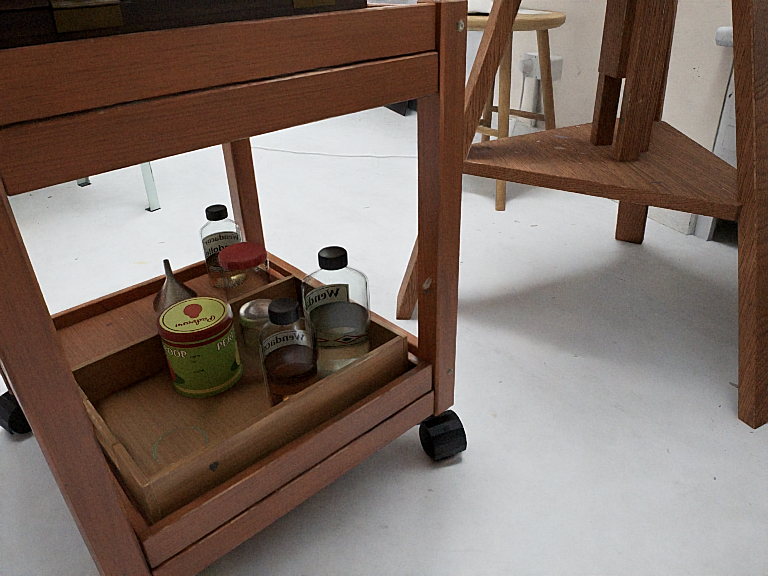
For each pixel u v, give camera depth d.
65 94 0.333
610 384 0.881
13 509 0.705
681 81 1.268
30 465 0.770
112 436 0.552
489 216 1.467
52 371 0.379
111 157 0.361
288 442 0.607
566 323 1.032
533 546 0.642
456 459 0.760
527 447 0.774
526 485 0.718
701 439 0.773
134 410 0.662
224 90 0.397
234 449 0.556
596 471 0.733
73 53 0.328
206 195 1.673
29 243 1.420
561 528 0.661
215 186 1.739
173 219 1.521
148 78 0.361
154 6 0.365
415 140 2.105
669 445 0.766
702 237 1.313
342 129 2.279
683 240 1.312
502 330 1.019
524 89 1.799
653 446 0.766
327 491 0.721
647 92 0.828
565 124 1.660
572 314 1.057
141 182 1.799
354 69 0.464
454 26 0.516
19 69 0.313
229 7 0.398
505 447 0.776
